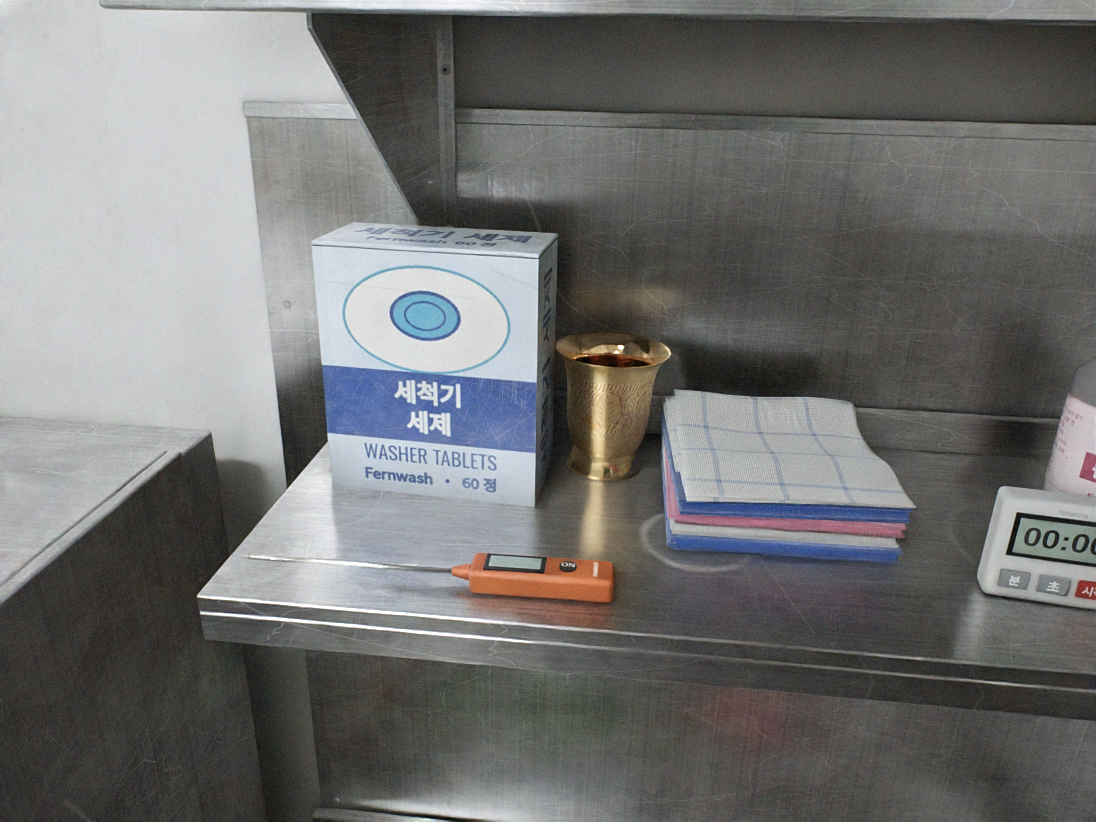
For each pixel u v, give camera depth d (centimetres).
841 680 48.7
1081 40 61.6
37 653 52.5
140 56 69.5
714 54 64.6
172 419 82.2
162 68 69.7
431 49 64.1
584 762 92.6
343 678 91.9
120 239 75.8
